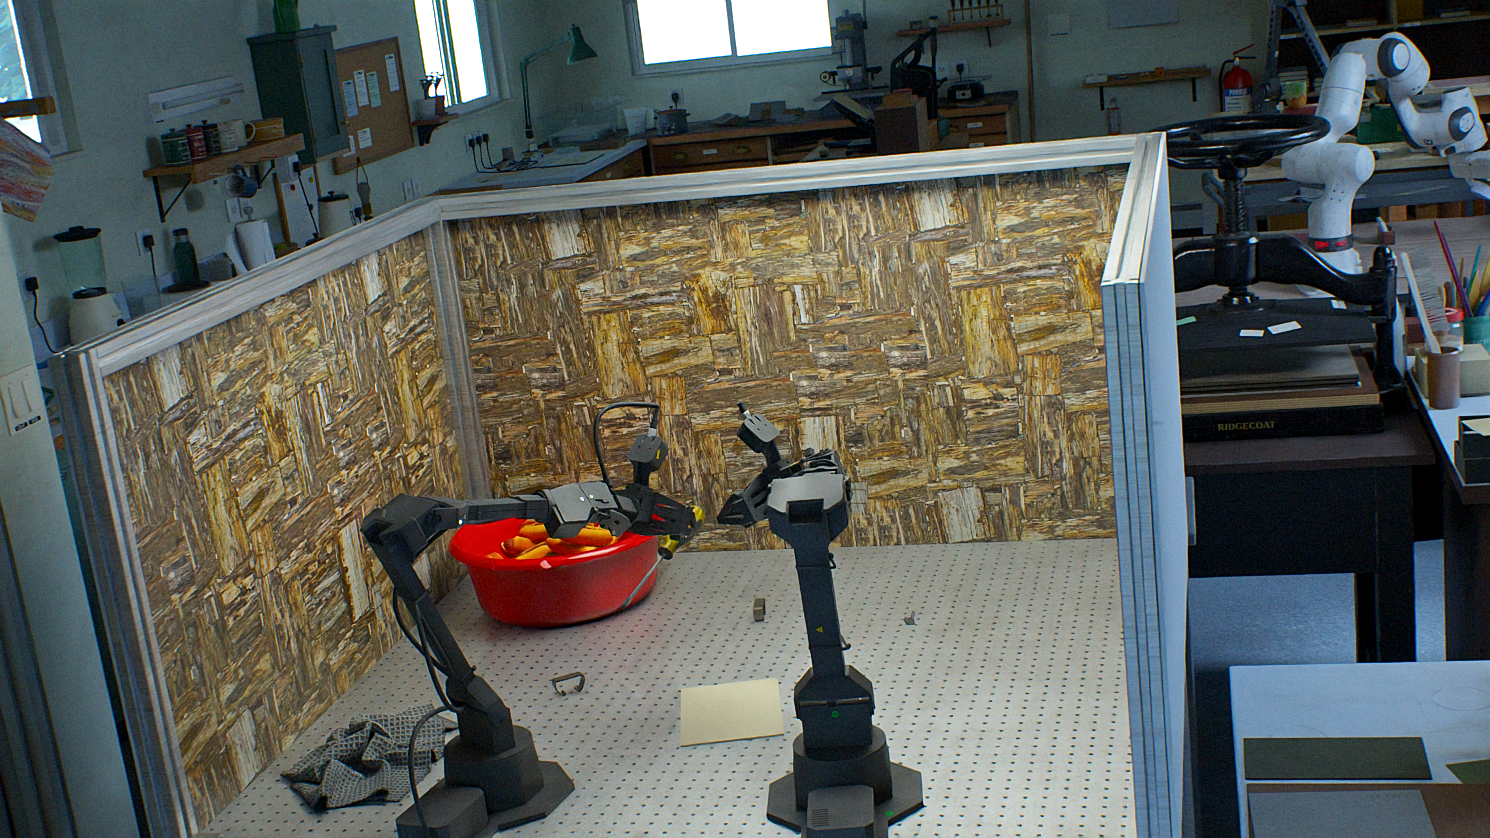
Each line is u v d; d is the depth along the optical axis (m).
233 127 6.757
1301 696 2.566
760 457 3.454
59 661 3.713
